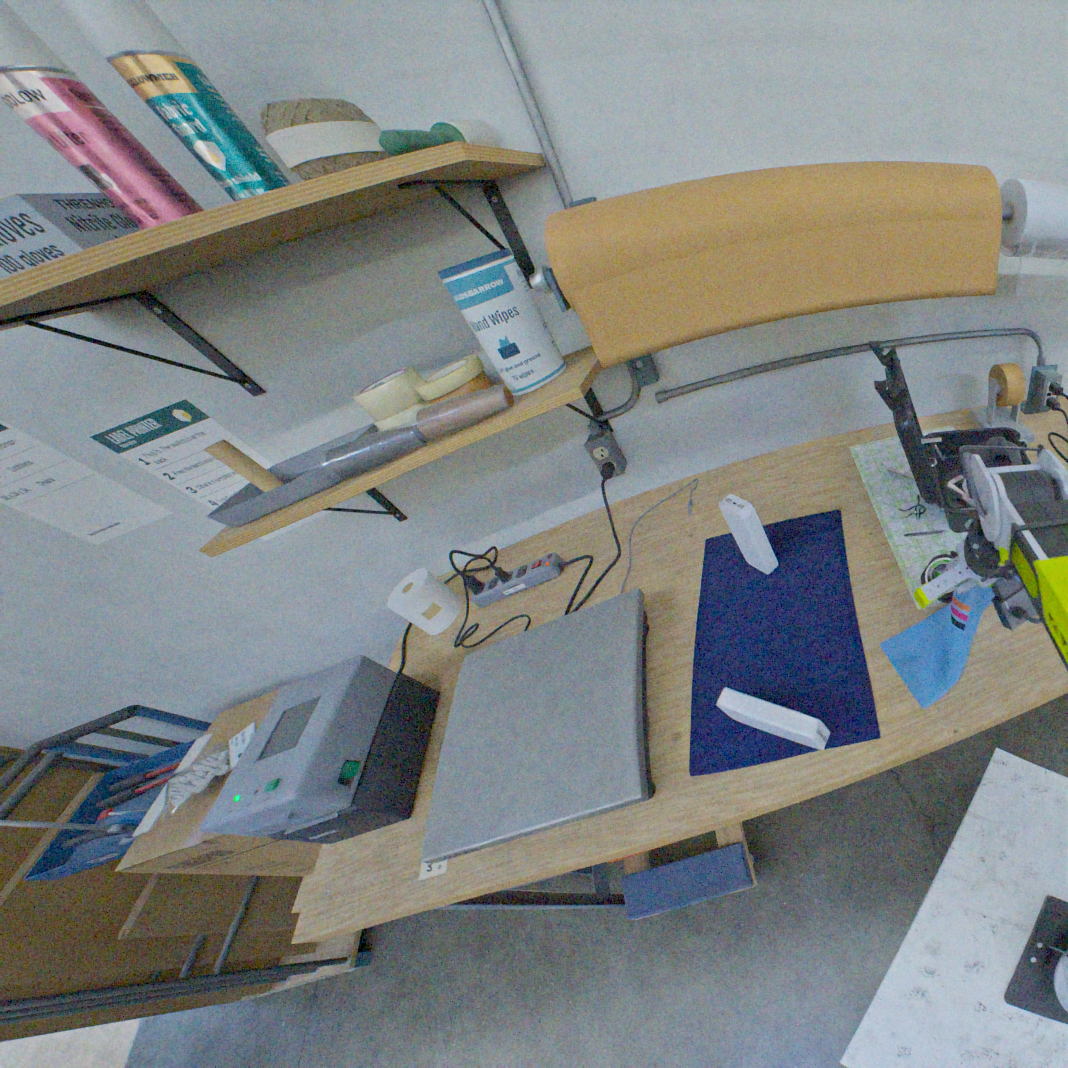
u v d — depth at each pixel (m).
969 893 0.443
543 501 0.678
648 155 0.372
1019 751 1.440
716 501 0.797
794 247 0.414
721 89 0.350
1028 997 0.360
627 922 0.887
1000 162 0.622
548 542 0.686
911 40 0.390
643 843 0.407
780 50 0.340
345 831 0.252
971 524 0.389
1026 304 0.925
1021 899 0.443
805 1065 0.750
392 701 0.341
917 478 0.654
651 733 0.499
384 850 0.279
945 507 0.728
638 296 0.360
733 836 1.046
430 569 0.577
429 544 0.546
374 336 0.291
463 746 0.357
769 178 0.350
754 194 0.348
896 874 1.149
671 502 0.787
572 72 0.242
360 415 0.334
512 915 0.777
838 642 0.626
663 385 0.679
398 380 0.304
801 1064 0.750
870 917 1.057
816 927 1.014
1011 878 0.458
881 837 1.215
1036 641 0.666
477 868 0.317
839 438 0.958
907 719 0.569
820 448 0.929
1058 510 0.300
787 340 0.750
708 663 0.576
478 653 0.444
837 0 0.310
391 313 0.291
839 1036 0.820
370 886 0.247
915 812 1.278
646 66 0.281
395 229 0.236
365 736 0.286
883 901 1.093
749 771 0.494
